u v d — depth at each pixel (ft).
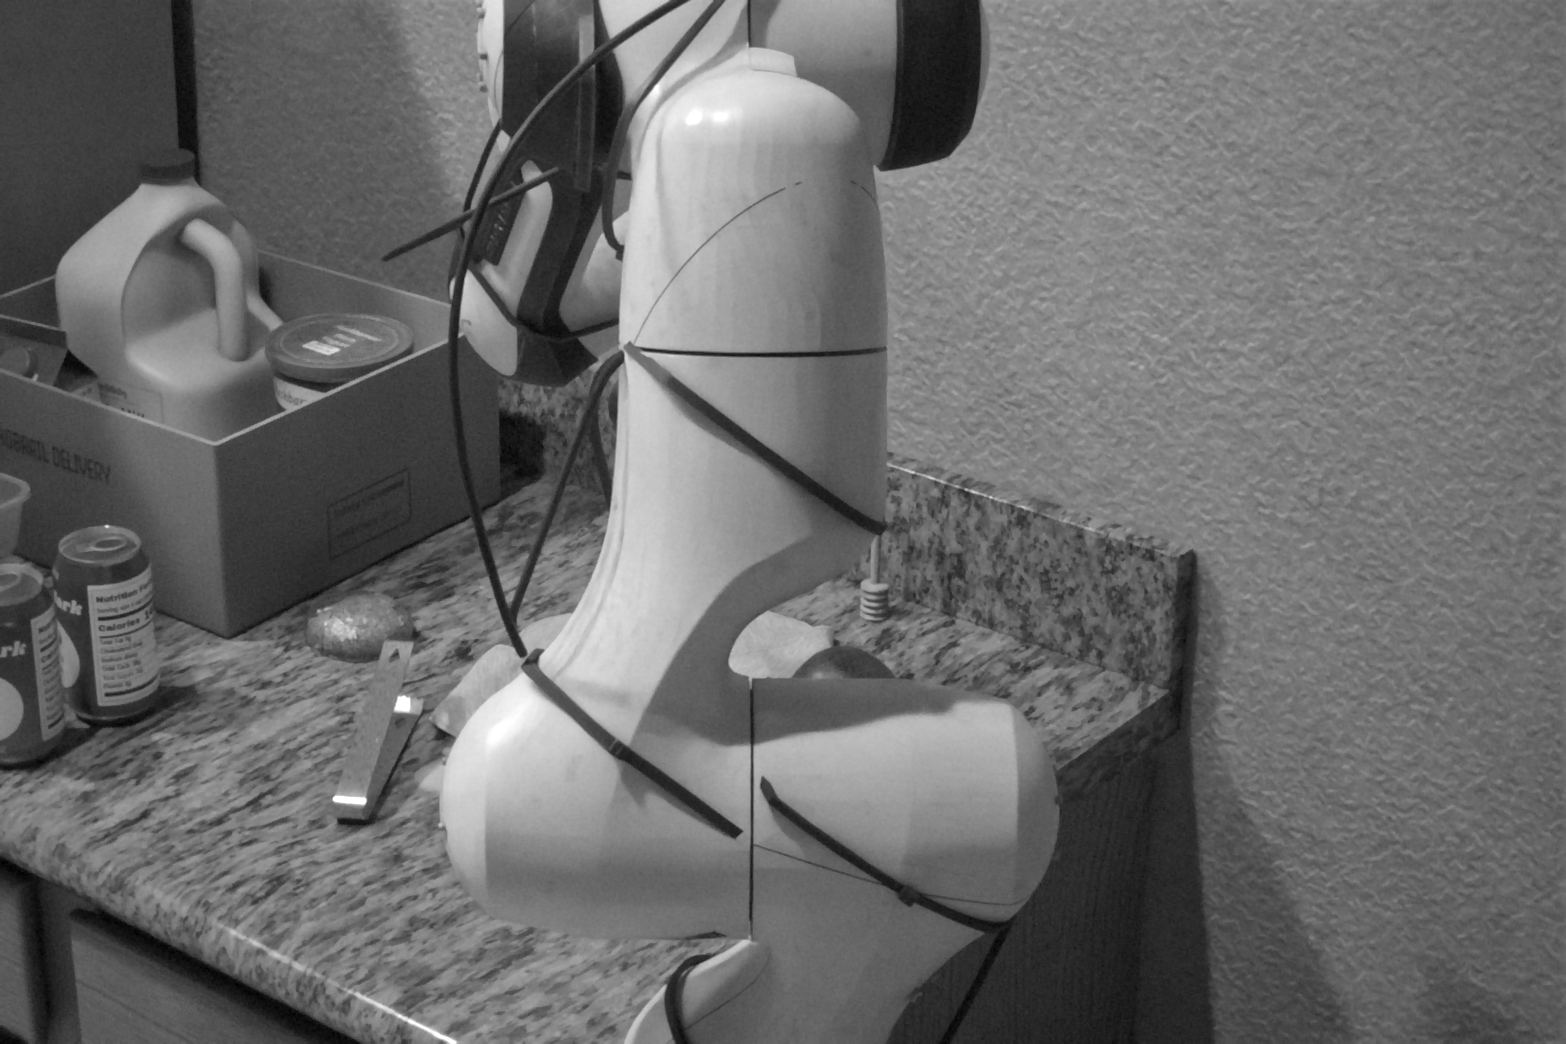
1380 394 6.461
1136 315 6.781
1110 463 6.958
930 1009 6.591
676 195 4.024
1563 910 6.591
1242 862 7.095
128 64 8.151
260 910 6.076
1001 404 7.094
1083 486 7.026
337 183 8.230
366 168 8.141
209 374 7.686
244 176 8.453
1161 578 6.883
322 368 7.439
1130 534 6.936
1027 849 4.142
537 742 4.107
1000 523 7.117
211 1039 6.215
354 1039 5.851
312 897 6.125
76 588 6.587
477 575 7.458
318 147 8.230
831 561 4.093
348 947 5.963
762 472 4.022
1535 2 5.944
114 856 6.247
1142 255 6.719
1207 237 6.600
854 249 4.050
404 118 7.991
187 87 8.482
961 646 7.162
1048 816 4.181
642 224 4.072
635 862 4.089
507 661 6.900
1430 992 6.882
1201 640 6.962
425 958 5.934
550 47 4.189
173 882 6.163
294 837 6.333
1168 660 6.946
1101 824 7.004
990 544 7.156
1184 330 6.716
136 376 7.653
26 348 7.554
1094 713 6.877
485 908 4.192
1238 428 6.712
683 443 4.038
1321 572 6.700
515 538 7.650
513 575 7.461
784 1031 4.227
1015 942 6.822
